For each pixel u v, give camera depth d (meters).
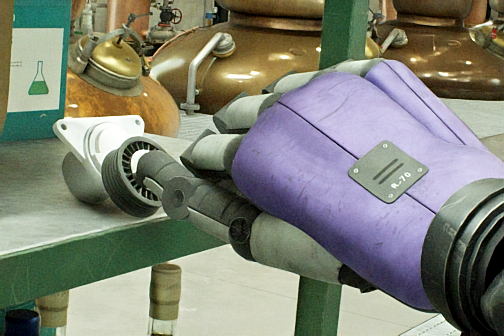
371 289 0.743
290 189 0.742
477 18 25.781
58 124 0.955
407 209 0.701
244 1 12.305
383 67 0.792
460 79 15.085
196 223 0.815
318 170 0.742
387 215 0.704
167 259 0.992
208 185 0.818
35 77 1.263
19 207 0.962
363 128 0.751
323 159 0.745
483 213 0.651
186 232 1.009
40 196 1.008
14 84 1.244
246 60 11.909
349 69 0.830
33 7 1.244
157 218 0.975
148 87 9.324
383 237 0.700
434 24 15.828
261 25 12.442
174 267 1.206
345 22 1.202
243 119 0.827
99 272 0.917
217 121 0.877
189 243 1.016
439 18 15.820
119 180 0.938
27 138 1.270
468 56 15.287
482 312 0.648
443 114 0.758
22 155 1.183
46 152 1.210
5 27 1.119
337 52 1.211
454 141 0.741
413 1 15.789
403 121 0.750
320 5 12.345
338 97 0.771
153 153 0.847
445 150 0.727
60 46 1.281
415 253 0.688
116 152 0.949
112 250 0.927
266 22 12.426
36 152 1.206
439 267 0.659
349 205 0.720
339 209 0.722
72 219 0.937
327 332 1.261
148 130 8.987
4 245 0.842
